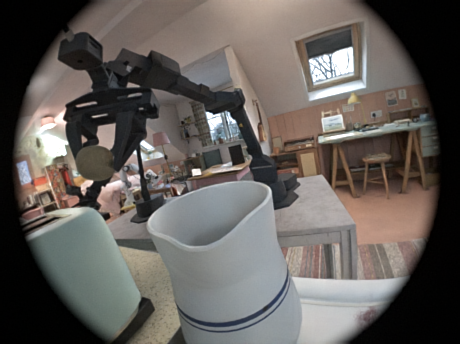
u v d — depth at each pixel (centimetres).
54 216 22.7
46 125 343.4
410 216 153.3
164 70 34.2
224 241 9.7
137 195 459.5
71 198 439.2
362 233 156.7
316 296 25.4
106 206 426.4
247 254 12.0
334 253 143.8
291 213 59.7
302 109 288.0
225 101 50.2
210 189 21.7
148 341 21.7
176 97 396.7
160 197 104.2
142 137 27.2
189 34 208.0
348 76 246.6
